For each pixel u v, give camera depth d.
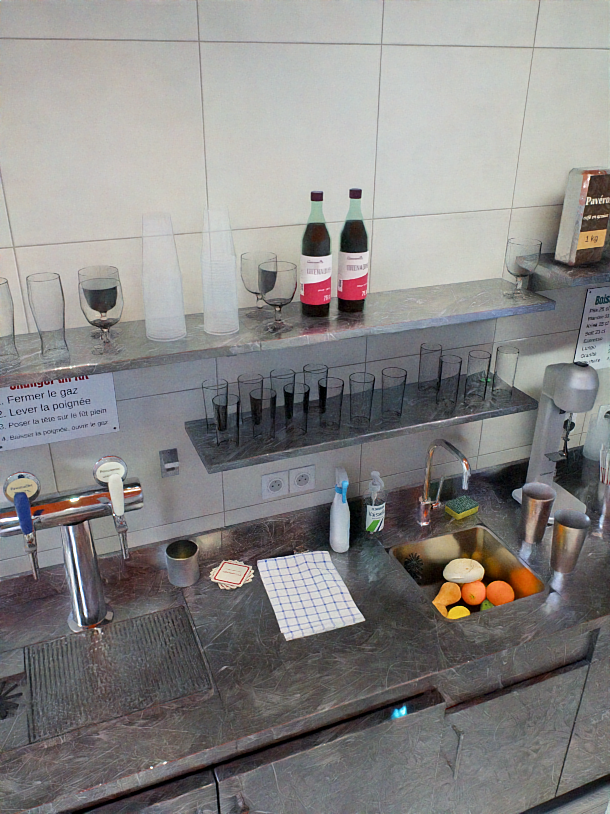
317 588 1.951
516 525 2.234
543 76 1.848
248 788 1.597
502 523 2.243
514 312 1.826
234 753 1.592
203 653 1.743
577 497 2.381
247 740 1.533
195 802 1.547
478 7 1.703
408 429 1.858
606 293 2.254
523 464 2.423
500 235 2.010
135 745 1.506
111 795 1.499
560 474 2.501
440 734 1.800
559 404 2.115
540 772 2.135
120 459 1.669
